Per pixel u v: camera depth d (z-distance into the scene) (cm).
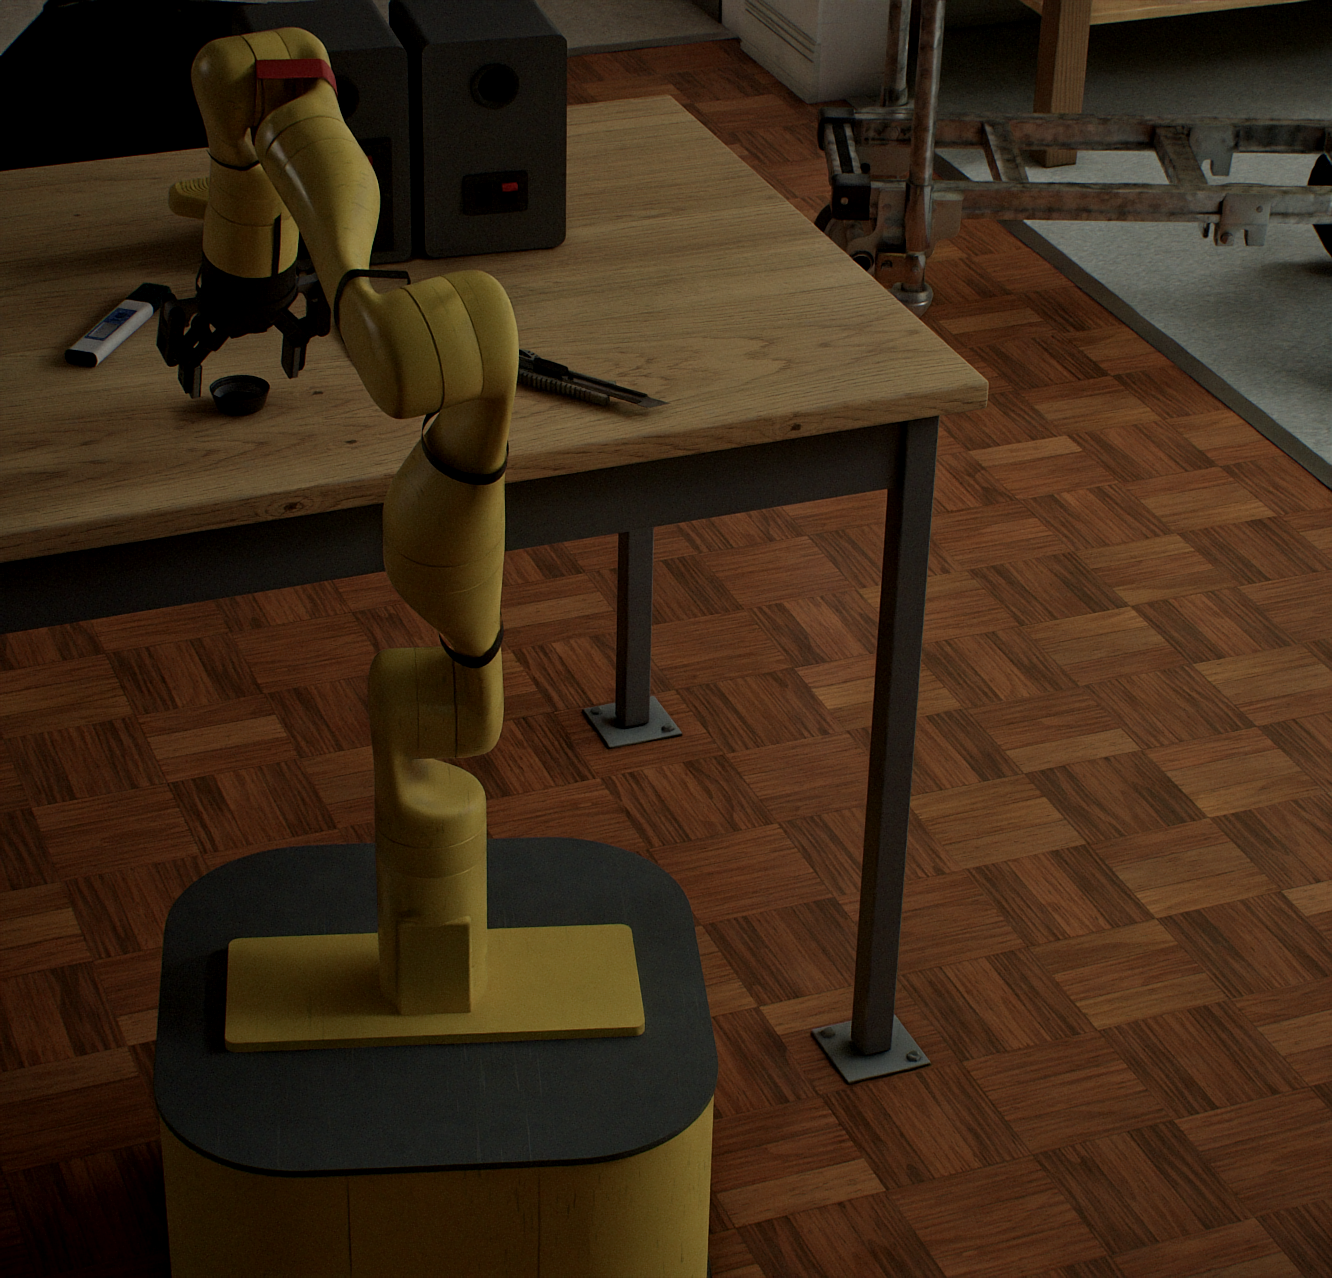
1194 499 415.3
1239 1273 283.0
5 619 249.4
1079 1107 303.2
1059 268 480.8
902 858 297.2
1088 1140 298.8
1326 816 349.1
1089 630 384.1
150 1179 290.5
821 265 290.4
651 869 284.4
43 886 331.2
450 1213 250.8
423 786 254.0
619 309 280.6
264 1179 247.9
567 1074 258.2
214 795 347.2
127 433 256.7
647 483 266.0
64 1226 284.6
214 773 351.1
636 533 347.7
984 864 339.2
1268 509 413.3
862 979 304.8
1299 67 563.6
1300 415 438.4
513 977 268.0
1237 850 342.7
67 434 256.3
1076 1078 307.1
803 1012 315.3
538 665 373.5
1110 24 581.6
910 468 274.7
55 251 288.8
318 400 262.9
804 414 264.0
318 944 271.4
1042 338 458.8
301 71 232.8
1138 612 388.3
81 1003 313.6
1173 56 567.1
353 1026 261.4
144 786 348.5
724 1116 300.6
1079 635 383.0
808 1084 305.2
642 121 321.7
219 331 252.2
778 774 353.9
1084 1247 285.5
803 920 329.2
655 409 263.0
